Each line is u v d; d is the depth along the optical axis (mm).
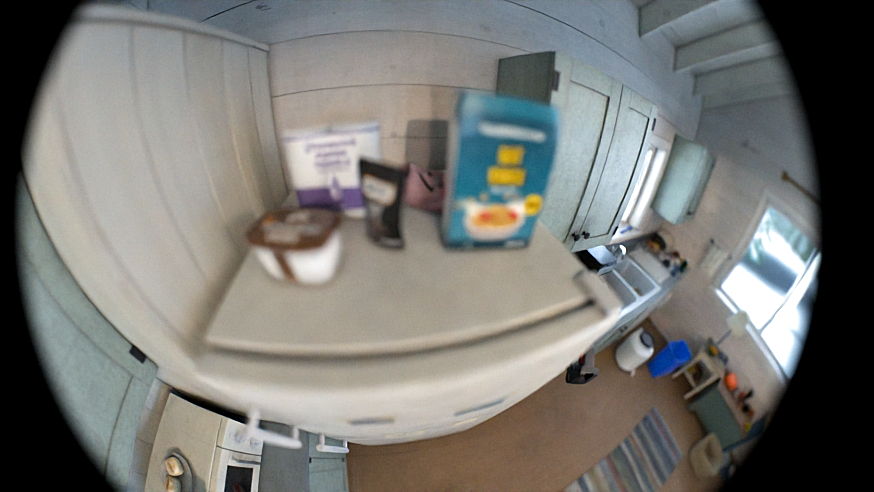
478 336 288
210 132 329
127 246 135
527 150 326
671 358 956
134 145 139
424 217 539
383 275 371
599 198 703
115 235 113
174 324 203
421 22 561
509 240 427
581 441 890
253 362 211
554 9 540
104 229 94
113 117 87
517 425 1145
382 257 411
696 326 1005
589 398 1187
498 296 333
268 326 261
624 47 617
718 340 667
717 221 889
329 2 466
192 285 271
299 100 635
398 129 765
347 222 512
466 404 338
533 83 519
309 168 428
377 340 266
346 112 696
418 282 360
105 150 86
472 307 316
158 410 257
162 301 189
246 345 227
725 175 747
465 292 342
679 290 1333
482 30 596
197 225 304
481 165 339
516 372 258
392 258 409
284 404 217
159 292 187
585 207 712
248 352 231
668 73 681
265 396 194
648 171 1262
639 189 1361
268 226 328
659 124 903
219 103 341
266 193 619
